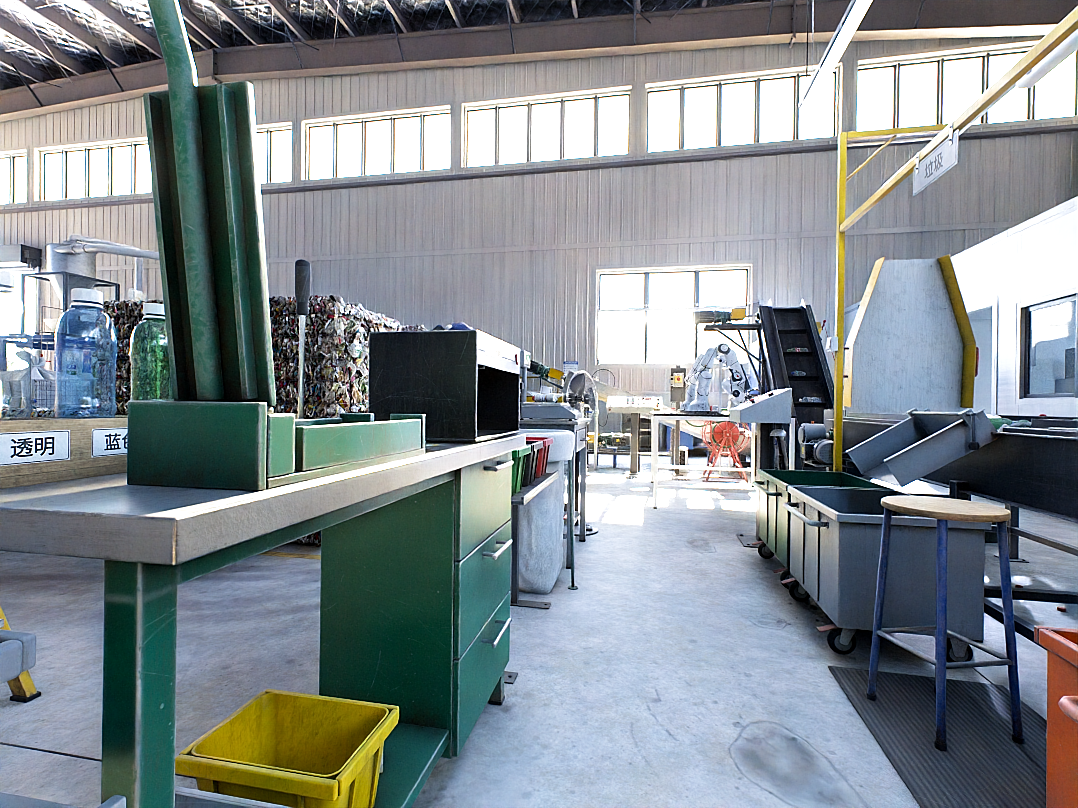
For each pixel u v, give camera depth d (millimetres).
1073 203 4584
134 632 465
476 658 1356
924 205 9604
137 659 465
